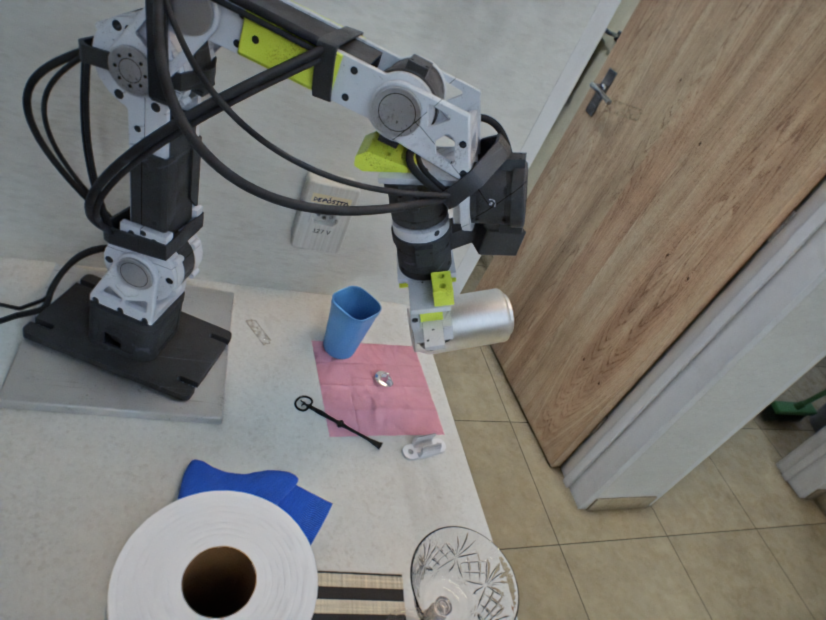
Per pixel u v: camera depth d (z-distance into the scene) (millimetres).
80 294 768
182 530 427
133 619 376
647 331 1666
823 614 1977
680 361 1597
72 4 617
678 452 1787
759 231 1393
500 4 723
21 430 637
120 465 650
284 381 820
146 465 661
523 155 530
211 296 866
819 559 2169
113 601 379
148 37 484
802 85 1325
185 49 424
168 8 435
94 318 695
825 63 1284
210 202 817
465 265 1019
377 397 861
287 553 443
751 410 1704
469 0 710
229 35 485
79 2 617
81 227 797
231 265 900
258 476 693
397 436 824
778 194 1358
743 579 1957
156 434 692
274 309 916
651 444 1702
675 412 1608
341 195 820
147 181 577
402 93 475
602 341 1817
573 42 780
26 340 702
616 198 1803
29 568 548
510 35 753
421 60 488
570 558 1760
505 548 1701
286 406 791
